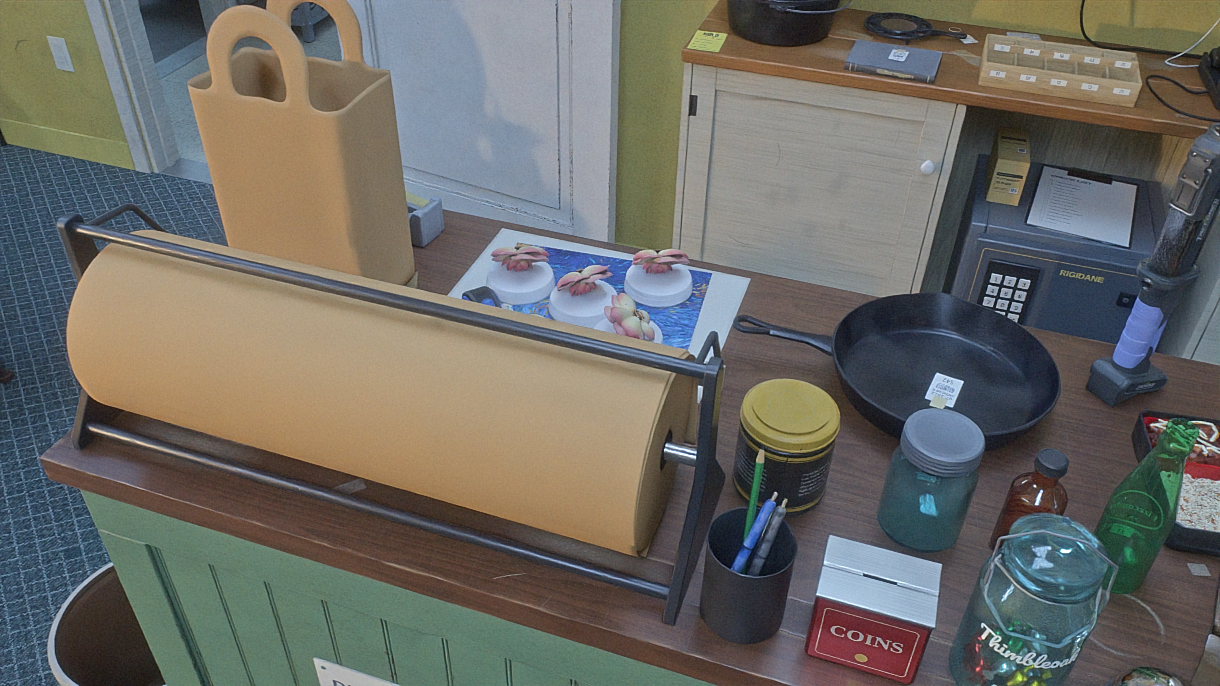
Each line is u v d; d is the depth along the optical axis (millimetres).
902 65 2094
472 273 1404
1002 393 1212
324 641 1177
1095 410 1199
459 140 2882
